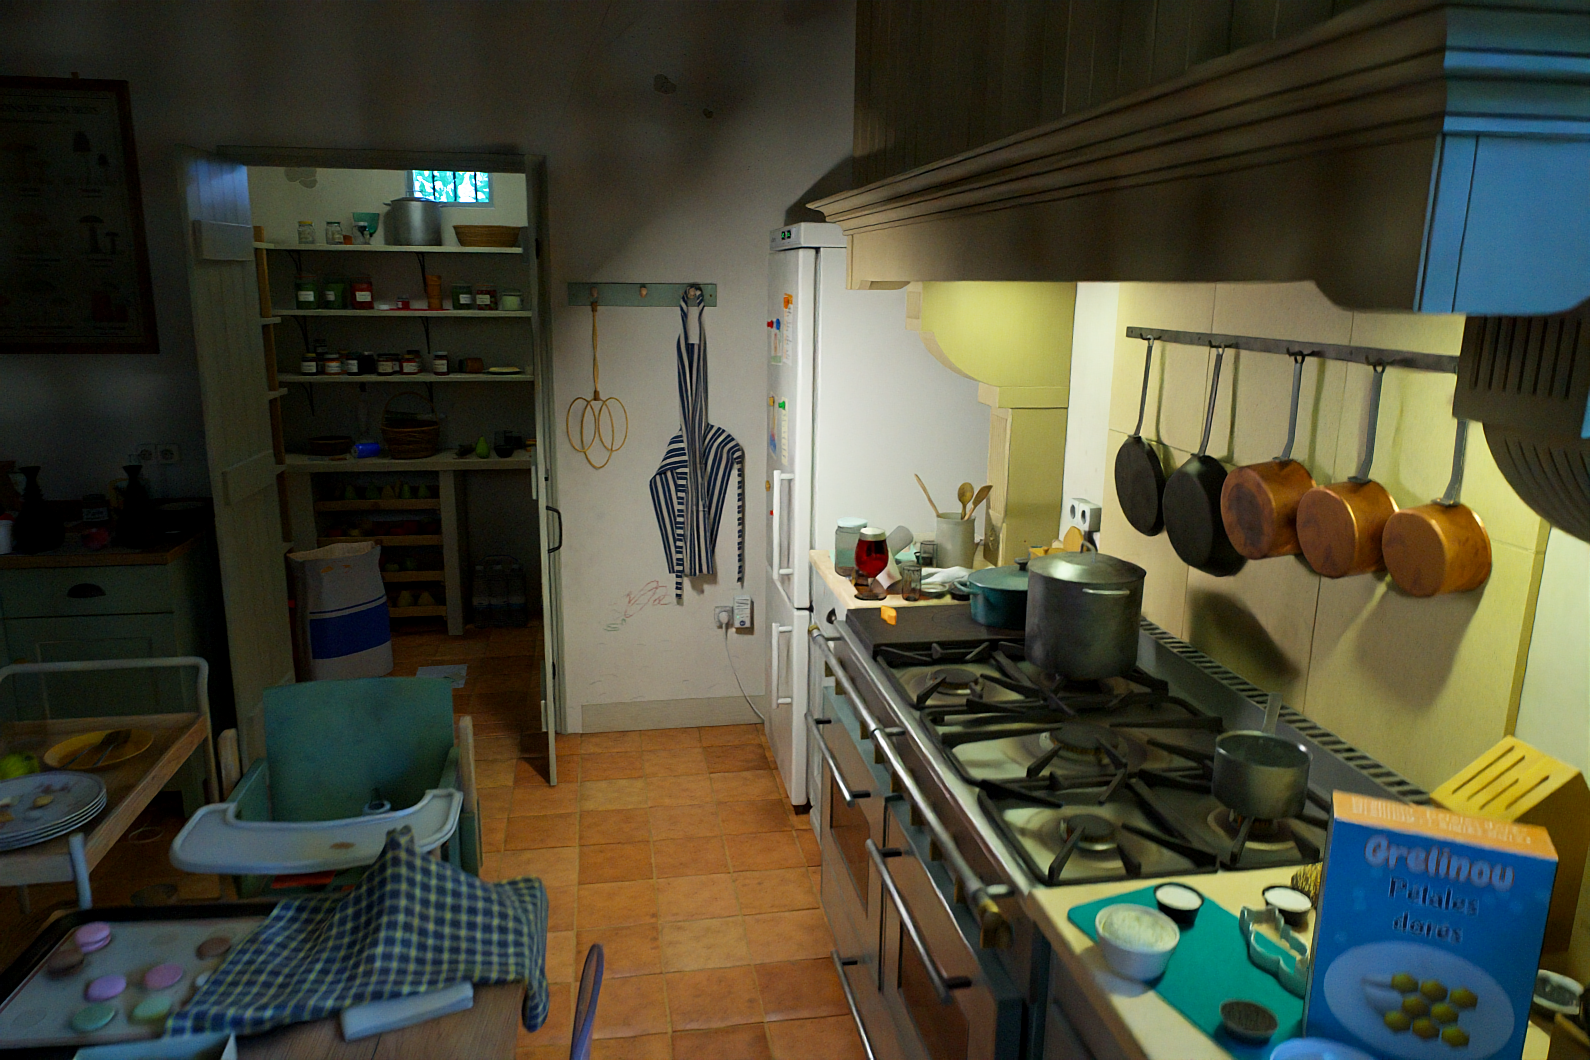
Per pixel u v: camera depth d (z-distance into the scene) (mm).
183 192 3107
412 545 5156
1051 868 1512
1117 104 1224
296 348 5220
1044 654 2266
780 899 3059
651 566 4072
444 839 1817
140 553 3247
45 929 1572
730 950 2824
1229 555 2166
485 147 3651
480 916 1582
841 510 3316
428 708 2195
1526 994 1053
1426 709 1695
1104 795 1724
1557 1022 1077
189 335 3628
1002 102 1830
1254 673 2142
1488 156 887
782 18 3718
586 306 3822
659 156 3751
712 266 3864
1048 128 1414
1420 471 1694
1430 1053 1101
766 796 3668
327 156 3581
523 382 5433
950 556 3047
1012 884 1558
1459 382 1084
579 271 3791
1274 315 2048
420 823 1864
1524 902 1037
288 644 3902
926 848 1948
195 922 1615
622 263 3810
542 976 1589
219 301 3332
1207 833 1702
